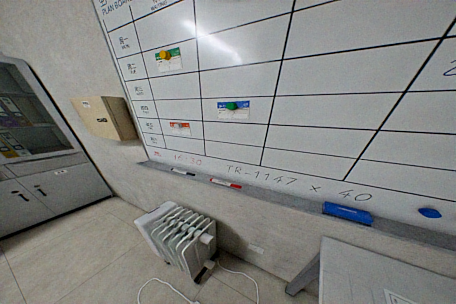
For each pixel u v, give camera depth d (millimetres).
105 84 698
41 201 1219
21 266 948
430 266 432
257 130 441
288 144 419
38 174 1150
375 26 244
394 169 335
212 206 833
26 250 1055
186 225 765
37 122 1310
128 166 1094
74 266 952
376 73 271
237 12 317
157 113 608
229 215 799
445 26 215
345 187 408
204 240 682
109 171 1368
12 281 865
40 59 861
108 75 653
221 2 321
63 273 911
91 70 691
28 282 861
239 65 370
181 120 565
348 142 348
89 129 849
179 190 917
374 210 404
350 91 300
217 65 395
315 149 392
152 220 775
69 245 1098
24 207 1151
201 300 790
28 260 986
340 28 263
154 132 688
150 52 470
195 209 953
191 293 820
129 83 591
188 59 424
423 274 421
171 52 436
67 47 684
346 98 309
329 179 417
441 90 247
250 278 894
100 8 471
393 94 275
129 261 988
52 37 697
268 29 308
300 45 299
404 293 376
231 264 978
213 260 951
